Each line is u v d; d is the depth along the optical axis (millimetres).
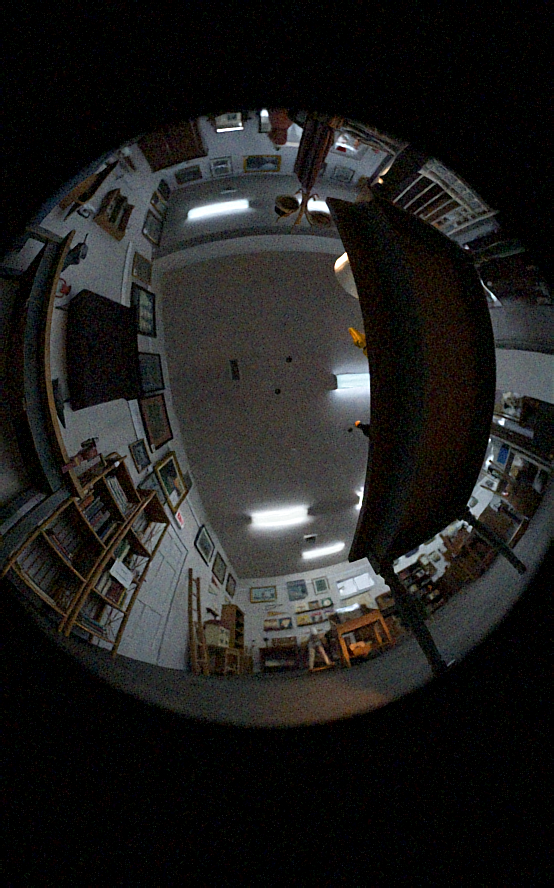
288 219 1981
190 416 2994
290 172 1363
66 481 481
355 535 585
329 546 4048
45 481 474
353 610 1361
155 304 2106
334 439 3245
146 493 1552
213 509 3490
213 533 3567
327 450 3290
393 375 418
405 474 402
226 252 2209
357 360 2916
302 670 876
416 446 358
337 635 957
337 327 2762
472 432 493
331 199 261
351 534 3992
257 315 2661
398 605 268
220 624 1579
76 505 590
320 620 2515
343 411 3126
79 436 938
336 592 3333
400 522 411
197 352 2747
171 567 1684
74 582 318
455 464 533
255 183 1575
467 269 244
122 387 1352
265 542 3826
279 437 3172
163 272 2271
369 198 171
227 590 3053
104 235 666
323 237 1893
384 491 508
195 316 2593
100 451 1172
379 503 525
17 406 249
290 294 2591
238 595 3663
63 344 718
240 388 2934
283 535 3789
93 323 876
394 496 449
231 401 2976
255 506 3512
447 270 315
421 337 283
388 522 466
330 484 3488
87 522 629
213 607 2144
